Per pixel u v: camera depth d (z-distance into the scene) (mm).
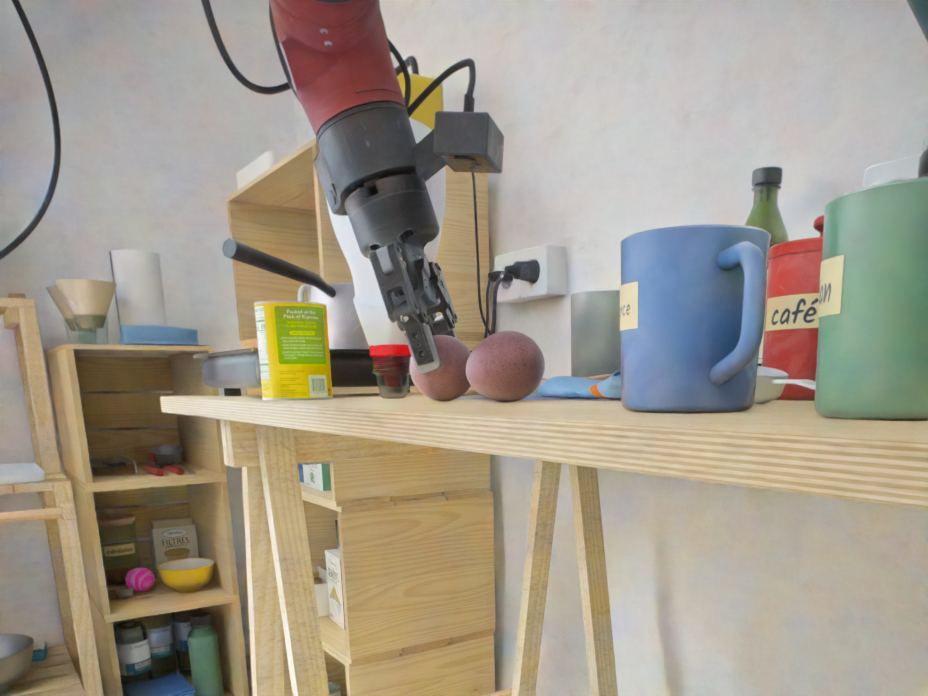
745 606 1124
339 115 647
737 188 1029
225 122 2076
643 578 1291
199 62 2014
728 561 1137
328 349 858
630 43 1141
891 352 327
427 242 720
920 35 817
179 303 2101
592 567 1234
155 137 1992
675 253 404
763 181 906
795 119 947
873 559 950
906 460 244
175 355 2033
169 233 2054
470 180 1412
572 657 1487
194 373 1905
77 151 1906
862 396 339
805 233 959
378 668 1511
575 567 1437
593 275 1280
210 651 1984
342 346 1038
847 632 994
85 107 1897
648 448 337
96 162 1932
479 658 1645
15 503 1981
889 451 249
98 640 1960
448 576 1555
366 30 614
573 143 1271
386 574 1474
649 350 425
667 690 1284
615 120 1188
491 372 635
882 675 963
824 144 921
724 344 414
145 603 1856
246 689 1986
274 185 1513
